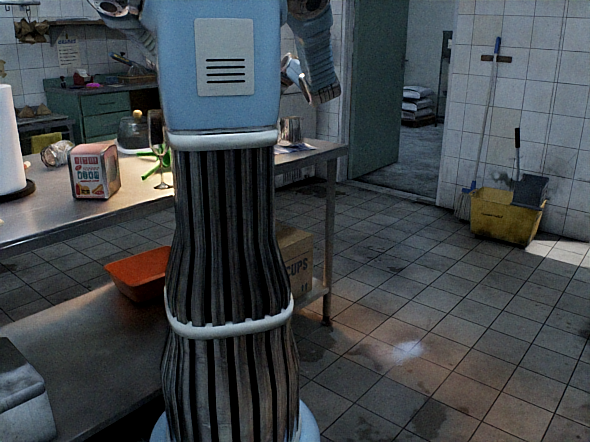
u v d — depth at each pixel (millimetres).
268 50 925
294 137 1862
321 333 2171
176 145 928
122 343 1737
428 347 2073
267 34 914
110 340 1752
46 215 1177
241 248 1047
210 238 1023
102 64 4308
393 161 5030
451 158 3630
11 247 1039
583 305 2390
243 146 948
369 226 3384
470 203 3415
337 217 3543
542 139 3174
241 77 919
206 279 1032
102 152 1248
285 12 958
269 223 1047
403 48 4670
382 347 2074
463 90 3431
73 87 3771
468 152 3532
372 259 2890
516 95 3206
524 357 1998
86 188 1277
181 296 1023
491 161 3440
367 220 3493
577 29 2856
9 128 1257
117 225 3352
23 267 2727
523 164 3299
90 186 1276
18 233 1068
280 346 1112
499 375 1892
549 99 3077
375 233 3267
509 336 2145
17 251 1051
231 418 1113
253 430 1114
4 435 1183
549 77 3040
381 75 4449
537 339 2119
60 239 1125
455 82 3452
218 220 991
